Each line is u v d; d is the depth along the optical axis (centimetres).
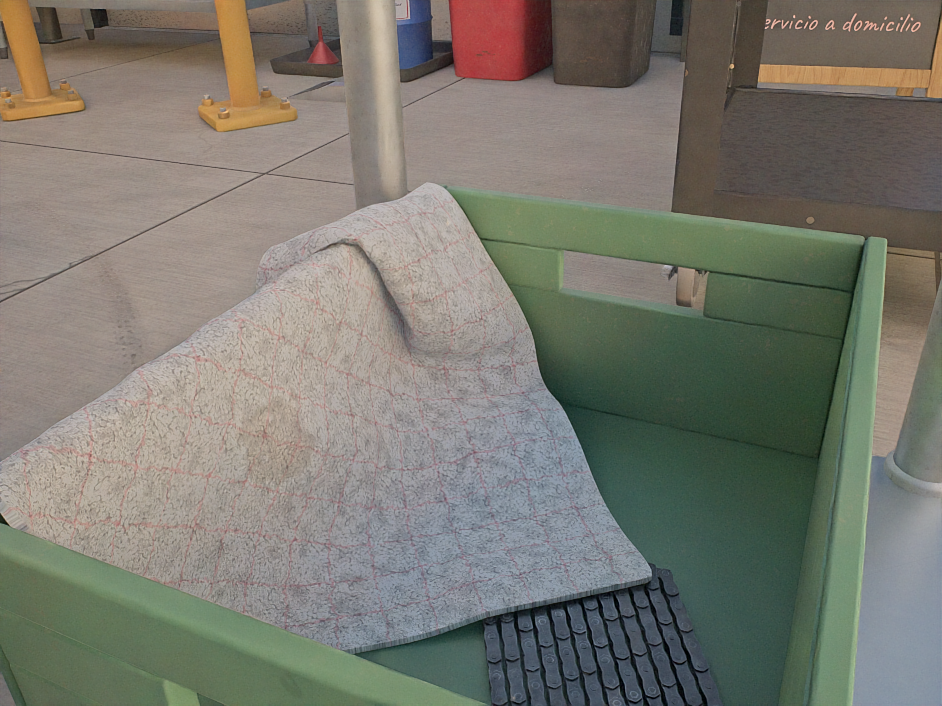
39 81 251.5
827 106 155.4
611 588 46.1
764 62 197.4
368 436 51.0
